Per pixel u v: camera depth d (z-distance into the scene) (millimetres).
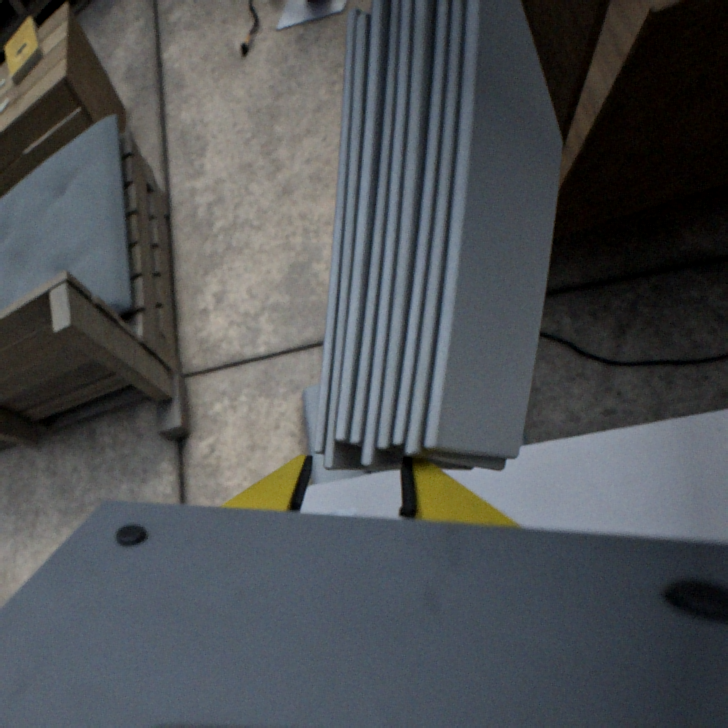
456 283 91
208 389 1314
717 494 300
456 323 94
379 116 99
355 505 456
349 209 107
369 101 99
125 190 1237
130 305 1107
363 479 454
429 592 54
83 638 63
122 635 62
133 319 1166
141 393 1435
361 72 99
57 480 1648
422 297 97
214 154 1389
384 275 102
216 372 1304
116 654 59
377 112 98
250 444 1217
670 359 735
